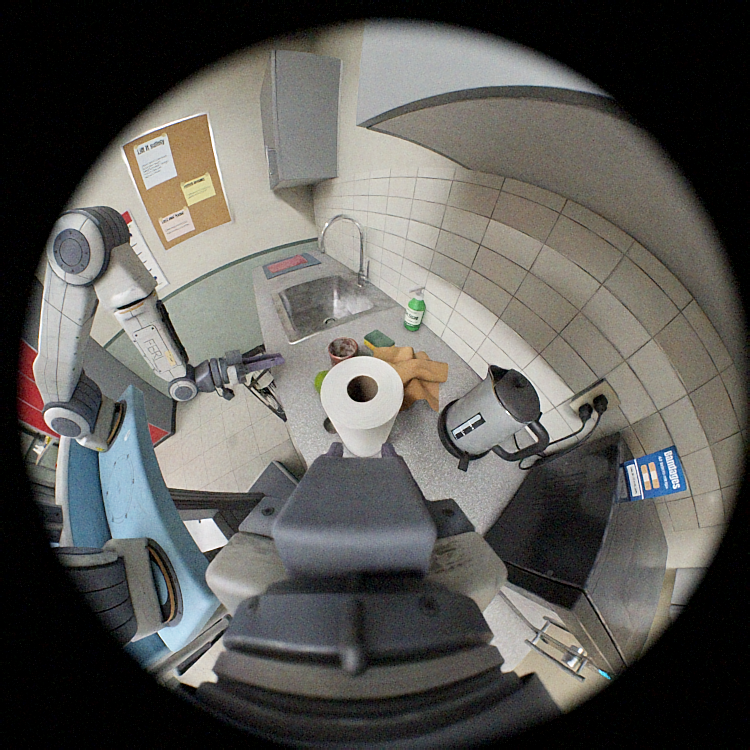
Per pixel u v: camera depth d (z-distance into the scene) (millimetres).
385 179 382
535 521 214
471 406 324
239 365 303
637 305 105
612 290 138
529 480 345
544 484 281
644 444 135
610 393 194
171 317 731
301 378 481
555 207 142
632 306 114
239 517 563
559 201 128
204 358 1186
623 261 95
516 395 250
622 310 135
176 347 178
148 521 73
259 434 1199
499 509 334
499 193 205
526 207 186
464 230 333
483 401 289
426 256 484
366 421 196
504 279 331
